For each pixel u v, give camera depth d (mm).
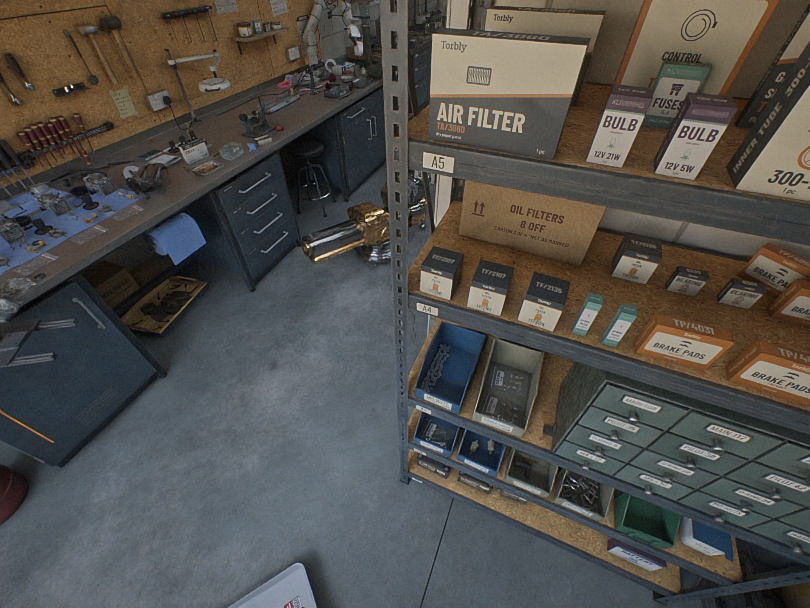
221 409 1978
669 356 652
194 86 2593
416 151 554
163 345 2295
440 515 1607
